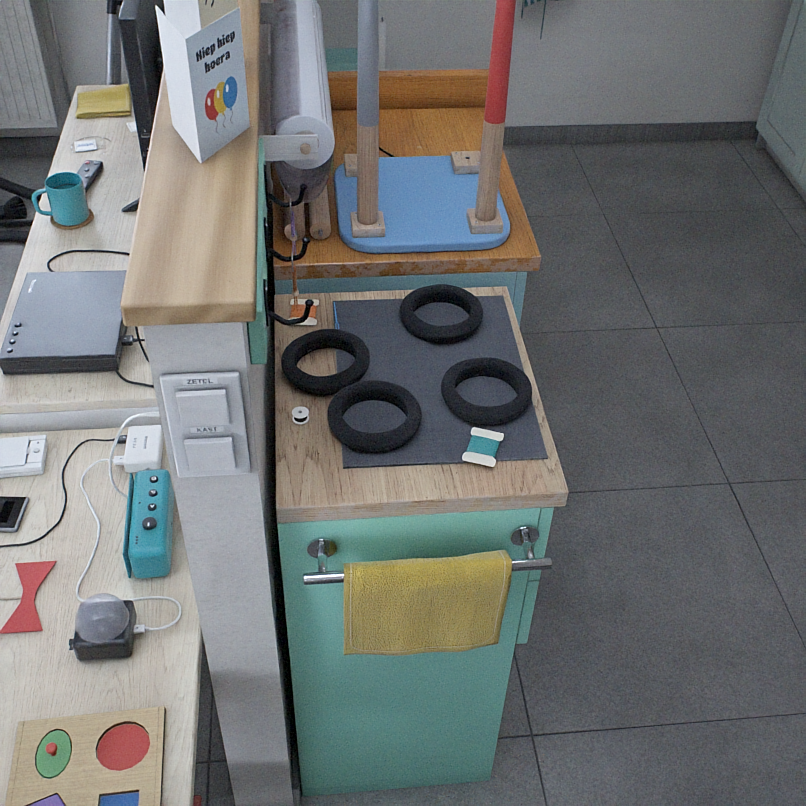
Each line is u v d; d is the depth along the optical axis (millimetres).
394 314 1514
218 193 1106
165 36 1123
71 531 1594
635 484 2338
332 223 1669
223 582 1280
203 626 1341
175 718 1357
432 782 1767
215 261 1008
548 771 1801
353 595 1248
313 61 1581
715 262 3039
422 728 1632
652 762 1820
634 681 1945
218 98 1144
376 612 1280
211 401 1042
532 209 3236
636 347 2720
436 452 1297
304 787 1730
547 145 3562
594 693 1923
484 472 1279
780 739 1862
